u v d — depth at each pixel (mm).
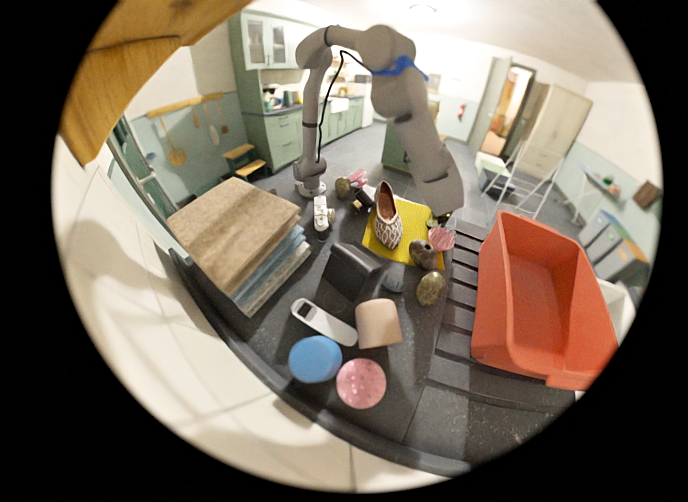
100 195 108
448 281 364
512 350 131
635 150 796
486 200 2144
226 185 361
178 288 197
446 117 4027
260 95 1612
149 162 916
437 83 3669
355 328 279
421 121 223
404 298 333
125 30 60
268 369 187
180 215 266
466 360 219
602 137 1445
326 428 113
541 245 331
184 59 1070
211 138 1719
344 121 3436
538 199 2265
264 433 61
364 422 144
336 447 81
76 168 67
